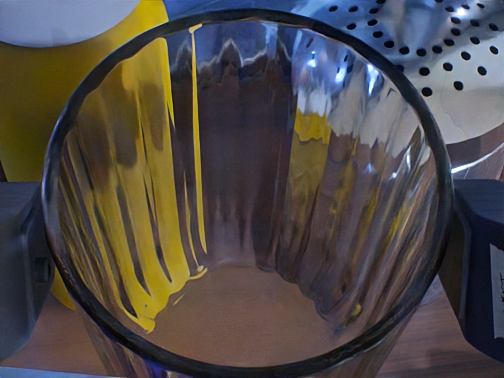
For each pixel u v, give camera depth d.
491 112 0.240
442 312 0.308
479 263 0.142
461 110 0.239
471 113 0.239
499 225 0.137
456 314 0.149
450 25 0.249
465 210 0.148
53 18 0.204
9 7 0.201
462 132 0.238
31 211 0.150
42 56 0.215
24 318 0.146
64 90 0.220
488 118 0.240
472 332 0.146
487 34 0.250
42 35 0.208
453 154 0.241
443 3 0.254
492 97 0.242
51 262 0.161
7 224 0.139
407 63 0.242
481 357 0.299
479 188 0.155
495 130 0.242
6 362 0.298
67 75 0.218
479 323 0.144
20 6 0.201
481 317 0.143
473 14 0.254
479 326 0.144
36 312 0.149
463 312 0.147
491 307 0.141
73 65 0.217
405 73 0.241
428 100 0.238
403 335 0.304
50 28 0.206
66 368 0.297
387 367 0.297
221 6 0.374
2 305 0.141
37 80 0.219
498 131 0.243
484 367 0.297
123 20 0.220
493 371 0.296
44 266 0.148
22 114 0.226
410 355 0.300
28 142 0.235
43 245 0.155
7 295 0.141
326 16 0.255
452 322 0.306
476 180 0.160
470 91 0.240
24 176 0.250
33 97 0.221
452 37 0.246
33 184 0.158
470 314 0.146
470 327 0.146
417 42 0.245
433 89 0.239
